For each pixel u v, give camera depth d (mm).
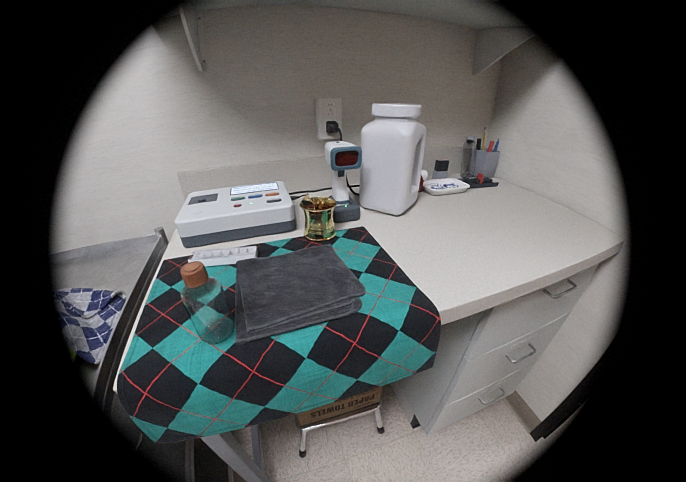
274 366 303
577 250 498
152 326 342
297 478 837
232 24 550
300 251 485
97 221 670
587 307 681
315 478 838
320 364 320
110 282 517
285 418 1033
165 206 721
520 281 419
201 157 689
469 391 745
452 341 657
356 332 335
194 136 656
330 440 958
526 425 935
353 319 349
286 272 434
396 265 463
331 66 673
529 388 925
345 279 418
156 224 738
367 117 778
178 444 521
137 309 460
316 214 504
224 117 657
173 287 415
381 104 534
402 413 1045
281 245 527
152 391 265
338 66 678
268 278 421
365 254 495
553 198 748
